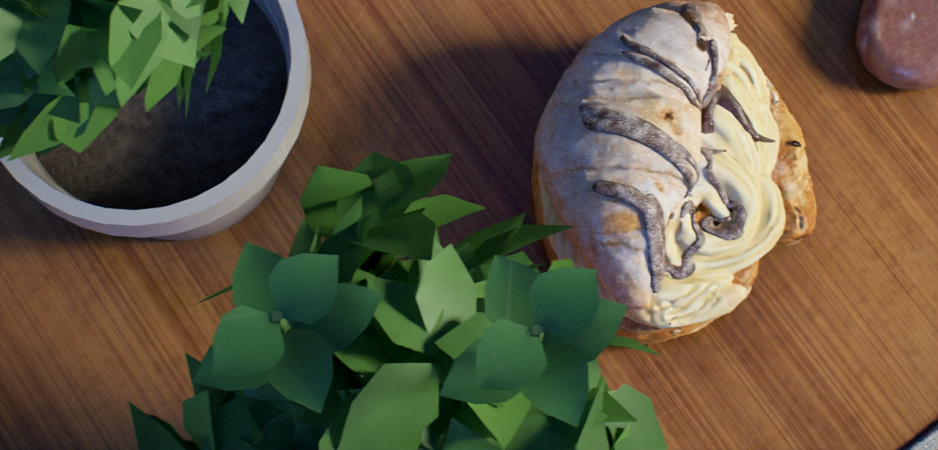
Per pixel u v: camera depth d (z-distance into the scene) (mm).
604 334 481
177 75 604
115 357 796
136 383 793
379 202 566
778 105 805
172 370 794
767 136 793
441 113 830
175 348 797
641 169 740
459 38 841
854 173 821
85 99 589
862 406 789
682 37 762
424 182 569
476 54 838
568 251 771
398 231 546
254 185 723
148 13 562
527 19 843
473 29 842
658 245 739
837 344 797
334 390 520
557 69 836
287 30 735
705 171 771
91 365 795
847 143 825
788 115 806
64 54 559
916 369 794
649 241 738
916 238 812
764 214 780
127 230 716
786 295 804
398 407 496
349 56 838
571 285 455
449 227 813
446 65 837
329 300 453
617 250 740
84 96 589
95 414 789
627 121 741
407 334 509
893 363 795
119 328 800
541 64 837
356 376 521
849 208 816
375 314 509
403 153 824
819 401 790
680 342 798
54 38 555
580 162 746
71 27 550
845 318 801
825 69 836
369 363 511
